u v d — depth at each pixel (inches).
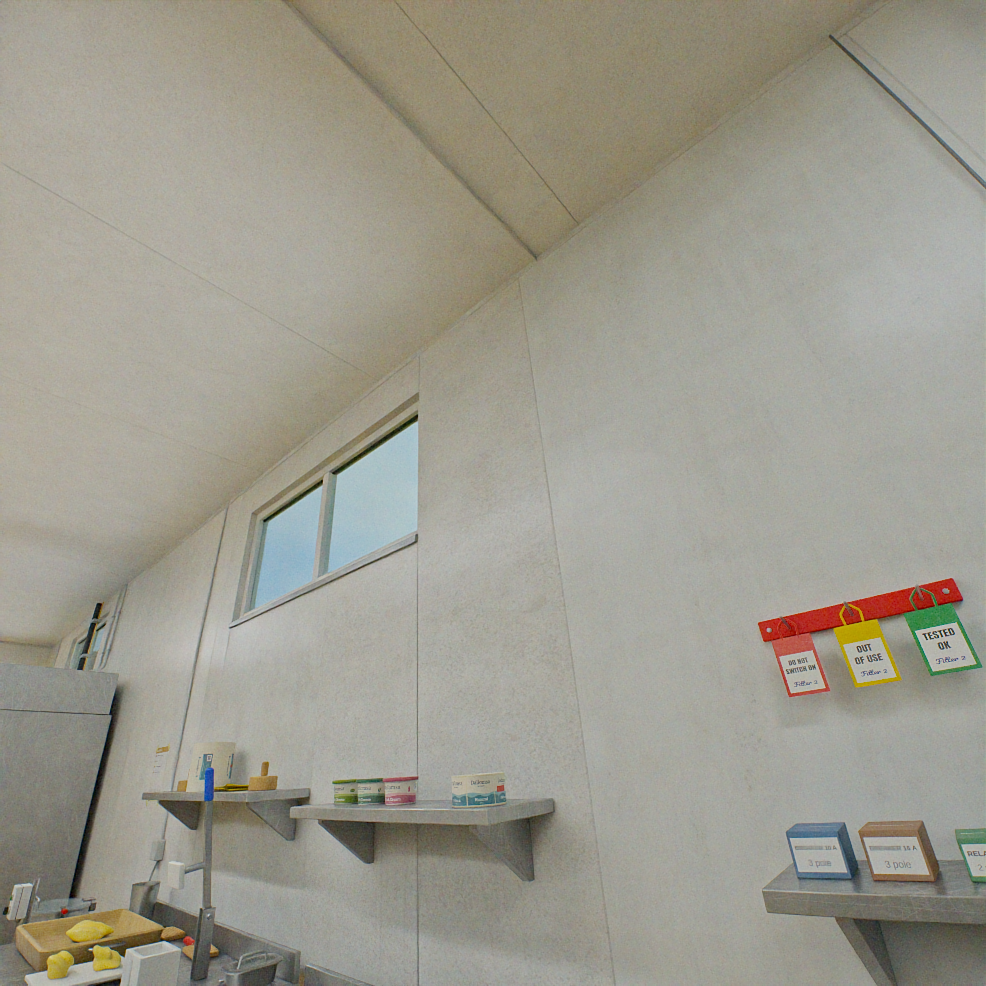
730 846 35.65
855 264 43.35
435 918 50.11
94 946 60.68
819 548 38.29
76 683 136.95
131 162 59.77
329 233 70.42
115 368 89.93
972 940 26.12
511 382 70.57
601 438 56.46
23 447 108.36
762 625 38.82
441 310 83.97
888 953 28.22
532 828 46.48
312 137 59.24
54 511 134.41
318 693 77.50
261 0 47.57
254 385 96.73
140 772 117.64
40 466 115.25
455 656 60.49
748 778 36.38
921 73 44.48
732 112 58.82
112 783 129.01
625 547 49.87
